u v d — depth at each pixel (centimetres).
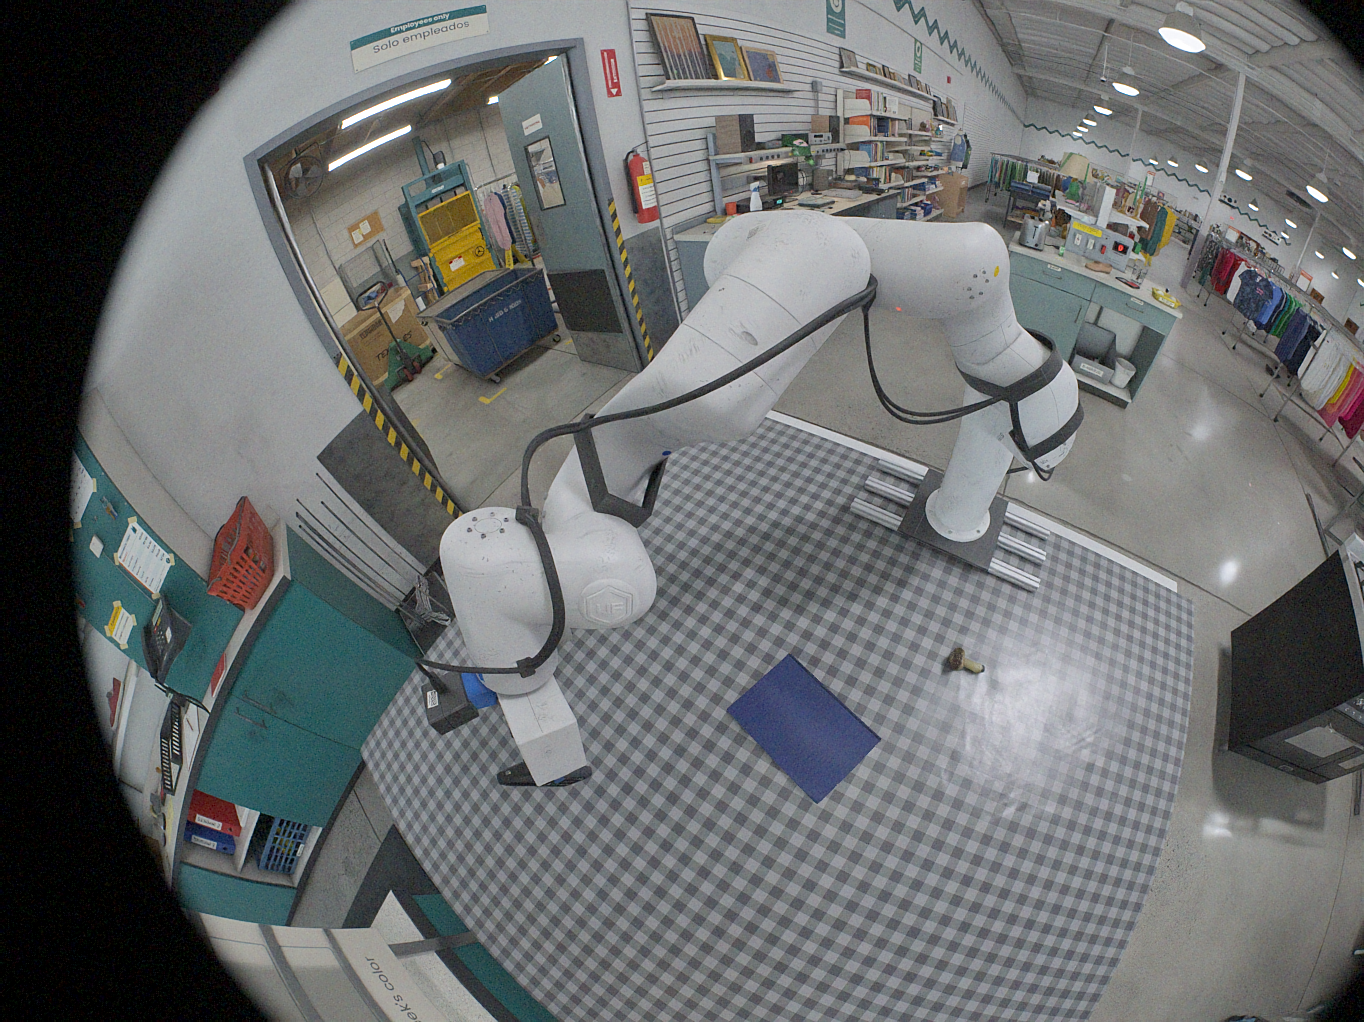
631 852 43.4
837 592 68.1
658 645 63.1
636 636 64.0
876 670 59.7
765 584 69.5
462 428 247.1
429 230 372.2
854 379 248.3
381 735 48.6
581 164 146.3
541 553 21.8
